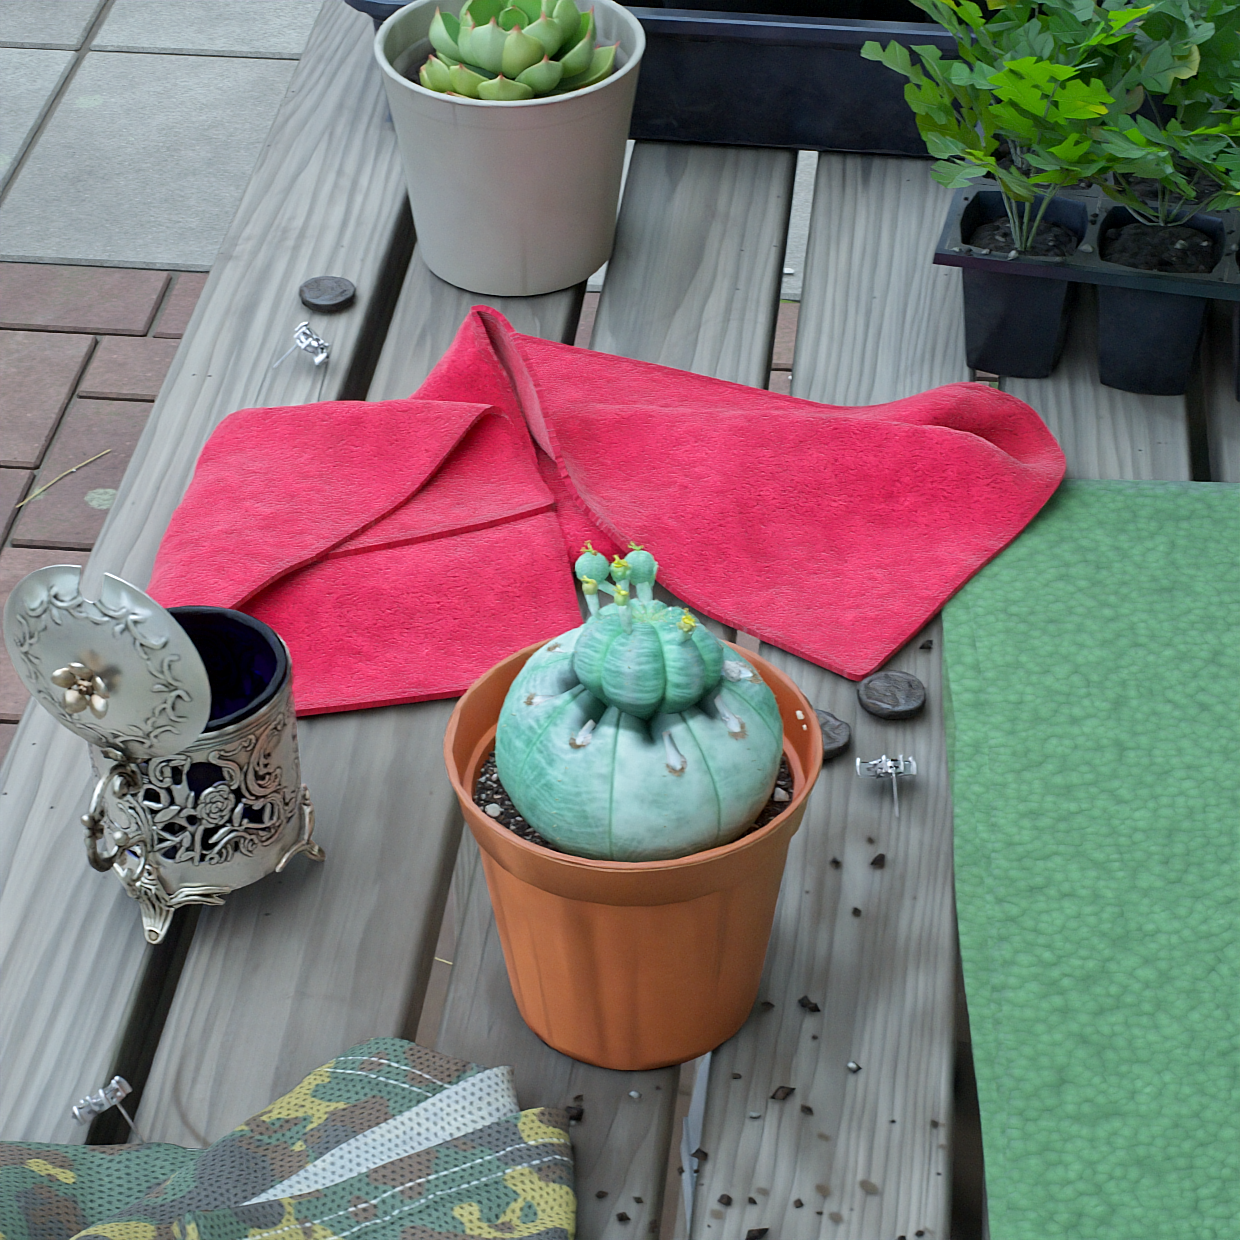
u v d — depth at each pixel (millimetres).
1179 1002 748
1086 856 791
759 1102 728
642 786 676
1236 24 949
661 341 1003
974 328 974
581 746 680
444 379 922
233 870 763
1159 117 976
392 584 873
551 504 897
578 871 679
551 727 684
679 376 977
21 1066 740
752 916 711
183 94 2858
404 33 1021
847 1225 697
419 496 905
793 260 2601
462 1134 698
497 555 883
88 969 767
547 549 884
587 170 997
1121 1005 747
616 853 685
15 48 2936
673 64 1086
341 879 793
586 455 923
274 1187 684
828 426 917
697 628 684
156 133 2797
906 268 1039
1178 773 817
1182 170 944
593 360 986
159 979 780
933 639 873
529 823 698
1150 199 987
